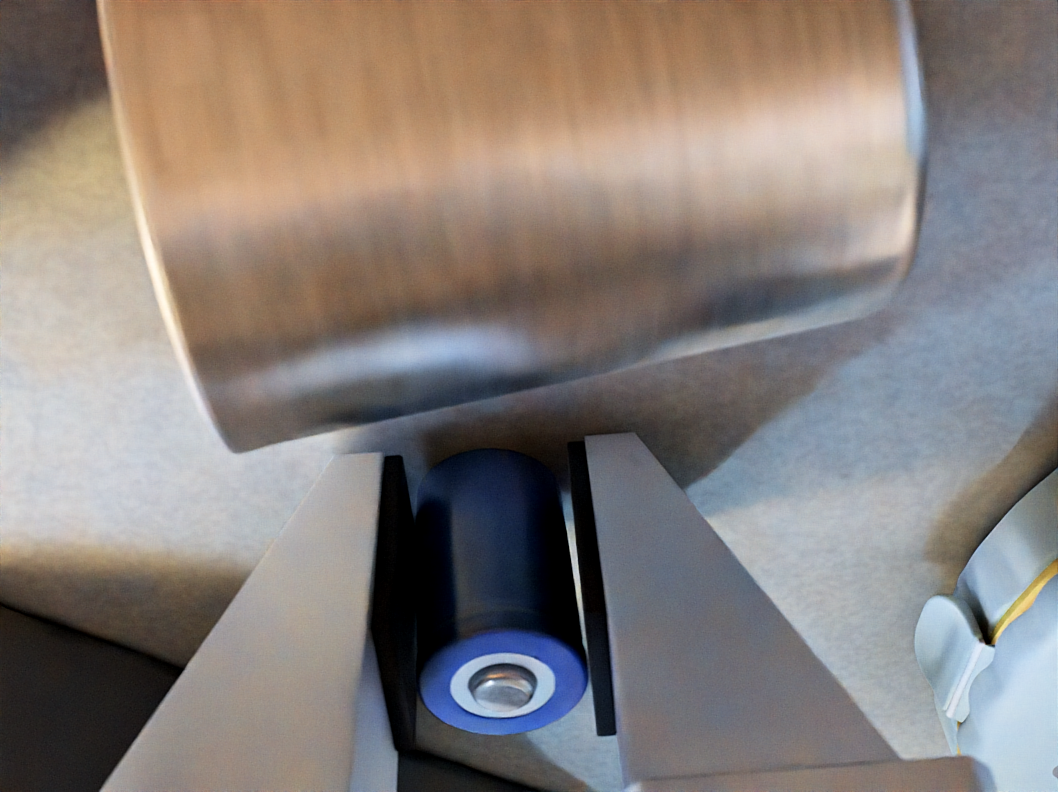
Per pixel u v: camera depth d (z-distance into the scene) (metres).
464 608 0.155
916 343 0.171
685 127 0.106
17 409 0.170
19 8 0.141
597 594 0.149
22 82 0.146
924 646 0.186
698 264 0.111
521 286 0.110
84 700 0.186
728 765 0.124
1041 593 0.167
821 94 0.107
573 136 0.105
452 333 0.112
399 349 0.112
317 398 0.115
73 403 0.170
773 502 0.185
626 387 0.173
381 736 0.148
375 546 0.158
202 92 0.102
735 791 0.116
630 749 0.126
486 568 0.159
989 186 0.159
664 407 0.175
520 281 0.109
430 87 0.103
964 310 0.169
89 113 0.148
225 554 0.186
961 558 0.193
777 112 0.106
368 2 0.104
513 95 0.104
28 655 0.186
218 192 0.102
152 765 0.129
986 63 0.150
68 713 0.184
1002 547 0.178
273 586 0.152
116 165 0.152
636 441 0.171
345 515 0.162
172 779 0.127
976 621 0.176
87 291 0.161
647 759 0.125
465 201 0.105
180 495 0.179
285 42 0.103
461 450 0.177
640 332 0.117
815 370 0.173
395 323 0.110
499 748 0.211
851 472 0.183
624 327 0.115
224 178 0.102
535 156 0.105
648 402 0.175
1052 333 0.172
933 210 0.161
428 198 0.105
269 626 0.146
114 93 0.101
